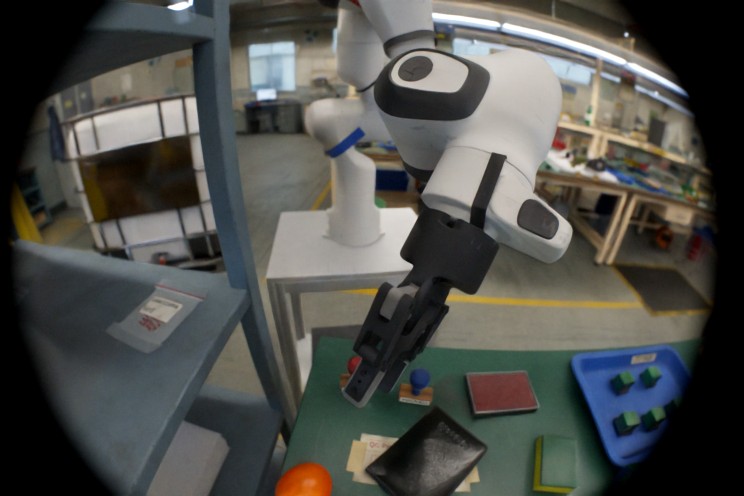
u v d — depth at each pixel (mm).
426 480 295
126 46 197
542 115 207
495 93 217
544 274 2025
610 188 1806
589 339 1432
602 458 285
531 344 1437
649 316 1545
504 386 413
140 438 216
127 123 1295
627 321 1529
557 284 1914
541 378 432
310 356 1197
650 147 2061
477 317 1636
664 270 2058
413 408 399
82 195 1347
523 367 457
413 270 222
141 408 246
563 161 2025
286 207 2949
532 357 474
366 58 571
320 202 3082
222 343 366
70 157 1194
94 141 1238
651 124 2259
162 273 465
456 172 219
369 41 547
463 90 215
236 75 7071
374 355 200
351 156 709
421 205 3100
